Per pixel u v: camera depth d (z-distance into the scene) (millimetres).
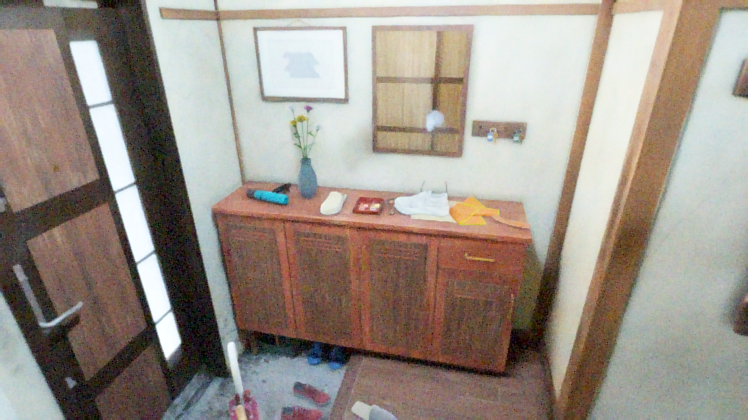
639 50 1318
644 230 1327
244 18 1926
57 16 1289
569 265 1895
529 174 1942
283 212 1913
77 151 1397
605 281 1435
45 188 1299
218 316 2210
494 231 1718
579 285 1721
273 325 2246
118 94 1546
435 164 2029
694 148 1202
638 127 1247
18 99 1194
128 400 1728
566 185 1911
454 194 2074
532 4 1635
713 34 1075
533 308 2253
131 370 1731
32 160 1251
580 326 1621
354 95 1975
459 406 1935
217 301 2188
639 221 1318
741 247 1291
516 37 1709
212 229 2084
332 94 1988
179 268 1988
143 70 1601
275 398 2200
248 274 2126
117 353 1648
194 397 2191
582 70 1704
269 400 2186
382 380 2083
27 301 1178
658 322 1469
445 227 1756
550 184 1939
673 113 1165
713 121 1161
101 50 1458
